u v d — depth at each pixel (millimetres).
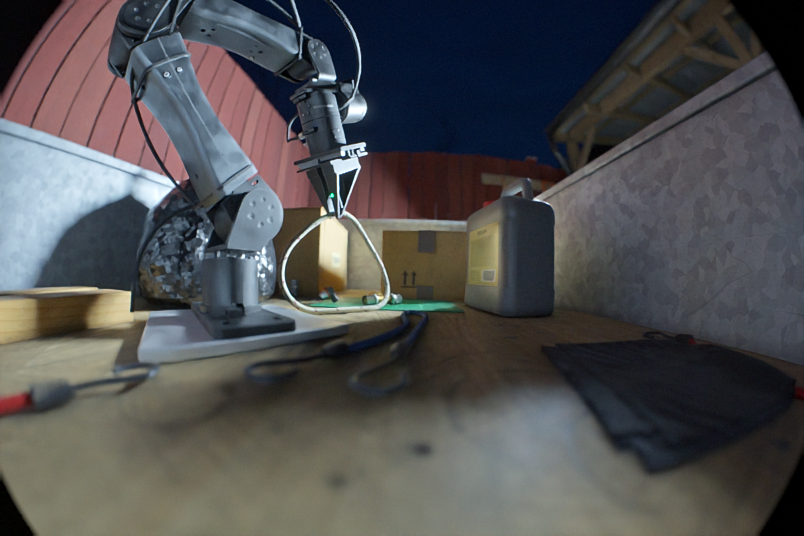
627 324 290
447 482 60
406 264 702
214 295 201
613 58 794
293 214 664
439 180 2075
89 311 131
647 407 70
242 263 216
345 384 132
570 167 1902
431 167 2074
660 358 123
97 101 240
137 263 154
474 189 2070
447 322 340
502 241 390
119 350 112
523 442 76
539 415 93
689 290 181
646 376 101
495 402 111
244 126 1086
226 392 102
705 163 125
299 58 233
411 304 538
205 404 86
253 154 1228
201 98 144
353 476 62
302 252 667
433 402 114
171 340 132
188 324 184
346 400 113
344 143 341
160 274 273
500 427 88
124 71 84
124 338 138
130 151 454
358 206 2125
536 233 380
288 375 119
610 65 864
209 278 201
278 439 75
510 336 253
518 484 55
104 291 170
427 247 690
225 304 206
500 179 2019
